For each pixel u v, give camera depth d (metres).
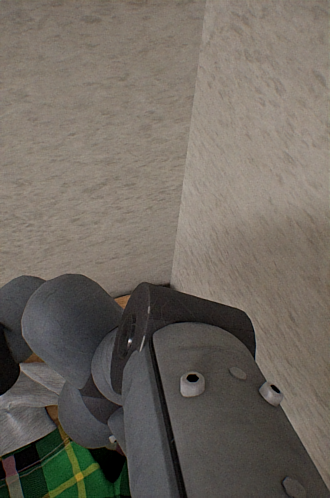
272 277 0.276
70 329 0.082
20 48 0.253
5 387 0.105
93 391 0.087
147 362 0.051
